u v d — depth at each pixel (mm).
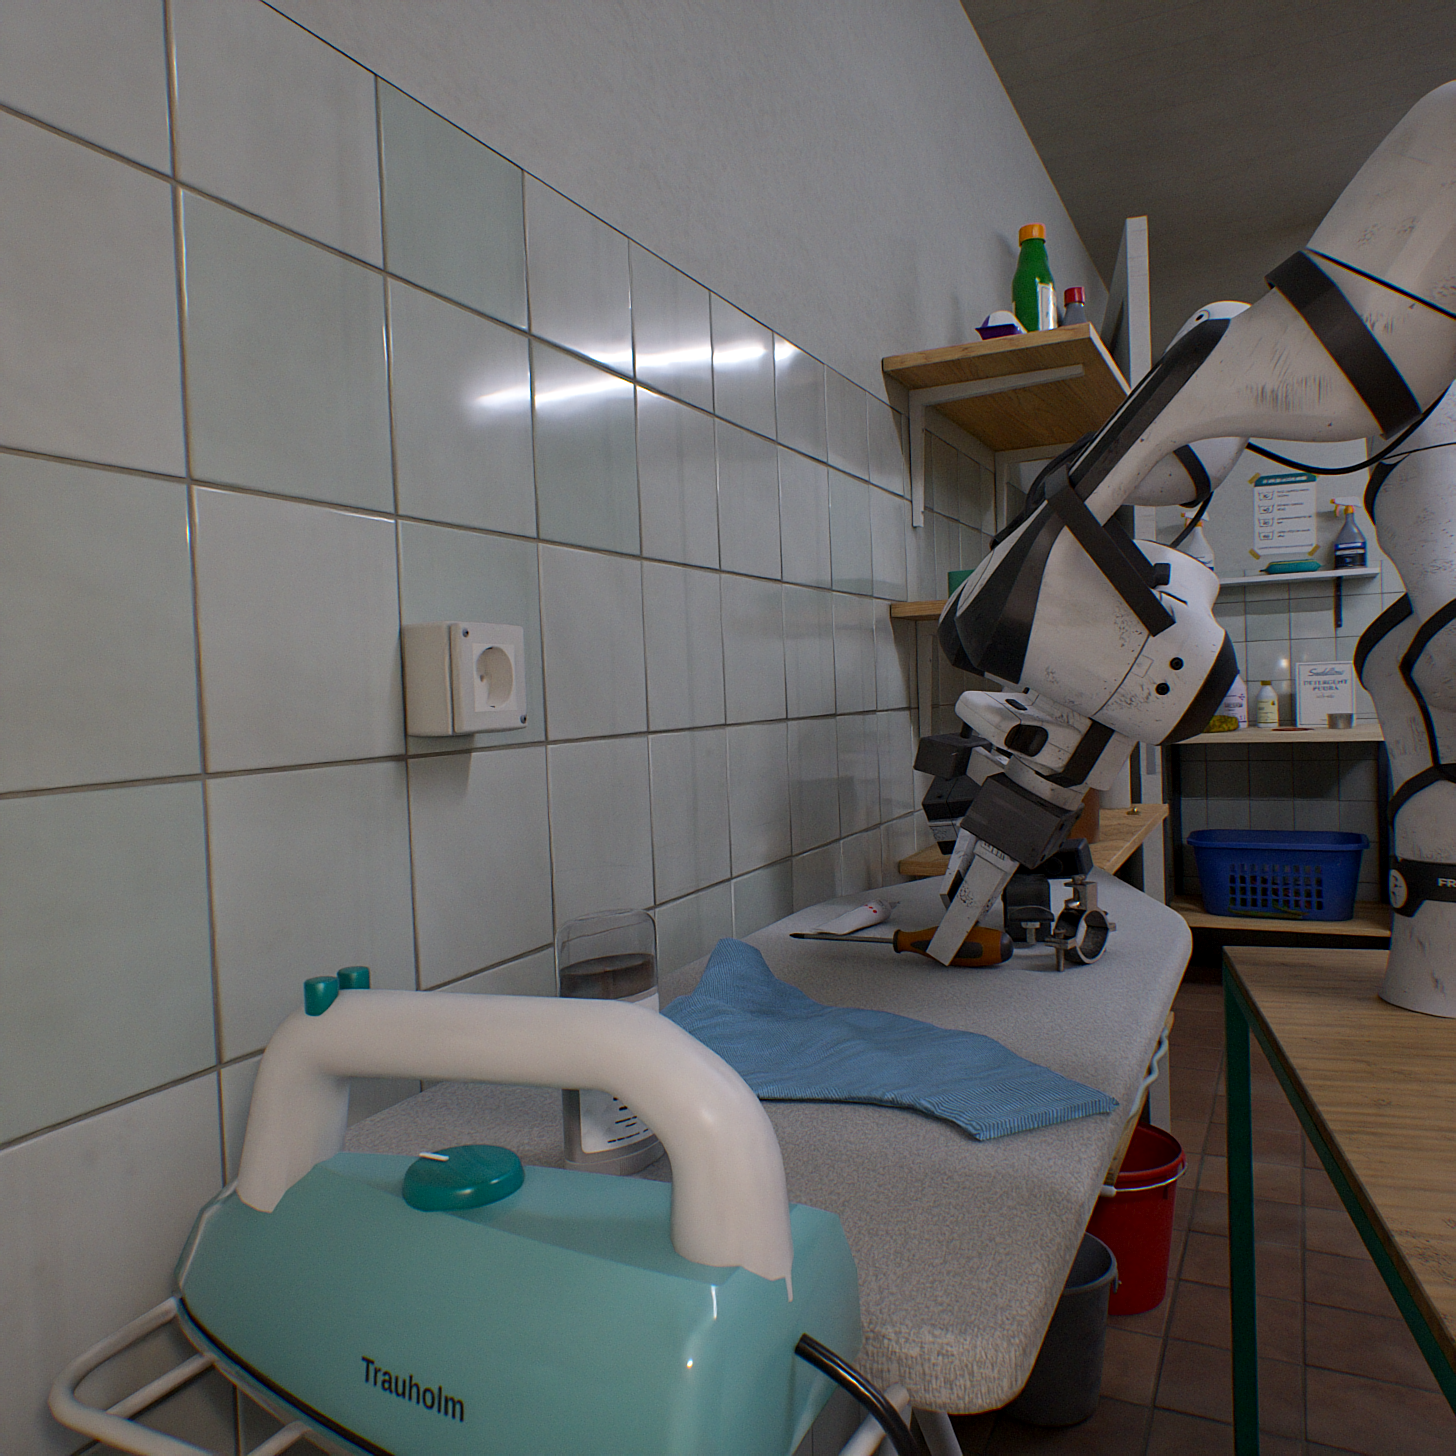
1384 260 615
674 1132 349
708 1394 311
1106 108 2438
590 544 937
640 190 1020
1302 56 2260
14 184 519
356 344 707
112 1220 552
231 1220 442
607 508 961
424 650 727
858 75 1545
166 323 588
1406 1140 795
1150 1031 759
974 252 2092
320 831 673
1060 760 847
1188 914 4176
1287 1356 1875
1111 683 749
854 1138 581
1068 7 2066
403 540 741
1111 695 759
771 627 1255
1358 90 2401
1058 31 2141
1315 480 4337
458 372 793
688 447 1091
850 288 1500
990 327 1565
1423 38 2212
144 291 577
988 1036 740
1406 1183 729
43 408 529
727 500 1164
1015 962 932
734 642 1172
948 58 1958
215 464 613
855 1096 628
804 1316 359
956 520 1949
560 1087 378
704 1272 338
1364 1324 1957
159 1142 575
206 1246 450
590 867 927
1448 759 1089
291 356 661
